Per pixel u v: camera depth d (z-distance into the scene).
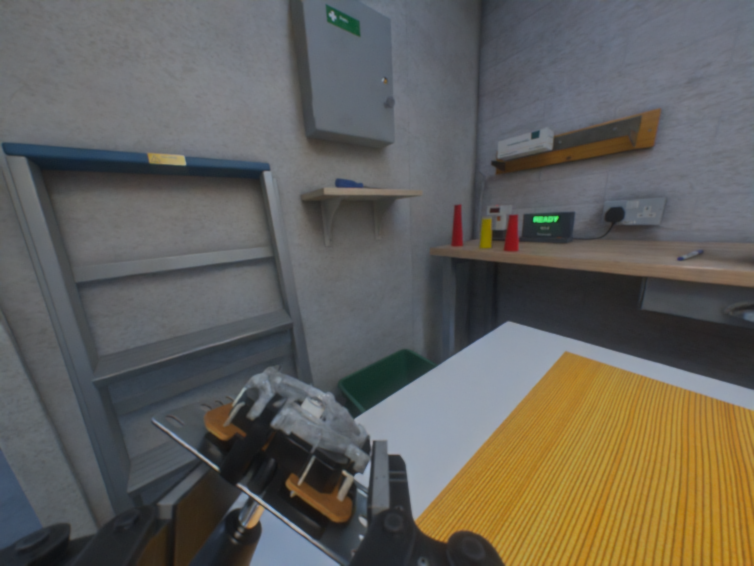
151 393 0.557
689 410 0.318
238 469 0.080
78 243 0.504
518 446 0.284
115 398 0.576
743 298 0.459
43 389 0.506
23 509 0.903
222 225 0.650
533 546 0.199
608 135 0.861
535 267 1.151
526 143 0.973
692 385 0.362
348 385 0.890
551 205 1.056
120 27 0.493
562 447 0.279
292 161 0.731
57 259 0.429
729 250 0.609
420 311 1.201
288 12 0.665
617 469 0.253
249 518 0.096
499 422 0.319
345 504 0.083
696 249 0.646
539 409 0.334
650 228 0.840
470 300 1.467
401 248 1.057
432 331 1.286
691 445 0.273
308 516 0.080
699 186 0.745
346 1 0.676
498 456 0.274
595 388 0.366
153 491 0.650
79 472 0.558
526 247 0.859
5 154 0.436
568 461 0.264
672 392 0.349
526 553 0.195
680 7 0.714
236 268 0.686
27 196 0.408
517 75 1.064
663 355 0.873
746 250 0.597
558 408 0.334
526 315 1.226
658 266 0.518
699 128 0.725
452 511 0.226
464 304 1.434
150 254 0.573
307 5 0.619
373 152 0.896
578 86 0.918
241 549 0.091
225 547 0.090
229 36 0.598
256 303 0.733
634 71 0.803
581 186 0.964
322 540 0.079
